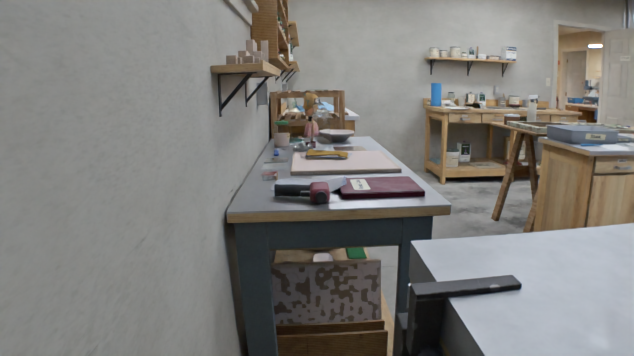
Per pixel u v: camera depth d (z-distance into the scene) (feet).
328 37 15.532
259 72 3.489
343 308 4.306
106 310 1.286
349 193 3.663
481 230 9.982
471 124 16.746
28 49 0.879
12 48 0.813
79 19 1.126
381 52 15.804
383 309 5.543
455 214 11.301
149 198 1.778
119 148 1.470
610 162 6.478
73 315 1.070
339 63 15.807
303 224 3.514
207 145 2.940
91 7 1.195
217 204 3.230
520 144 10.152
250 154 5.266
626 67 14.939
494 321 1.294
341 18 15.381
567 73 27.673
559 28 24.385
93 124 1.259
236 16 4.167
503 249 1.891
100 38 1.280
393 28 15.598
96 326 1.202
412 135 16.696
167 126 2.048
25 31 0.858
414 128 16.631
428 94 16.328
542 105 16.631
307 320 4.294
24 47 0.861
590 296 1.387
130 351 1.439
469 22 15.702
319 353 4.010
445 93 16.361
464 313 1.359
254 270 3.585
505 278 1.543
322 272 4.253
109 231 1.363
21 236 0.860
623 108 15.403
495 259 1.785
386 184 3.960
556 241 1.949
